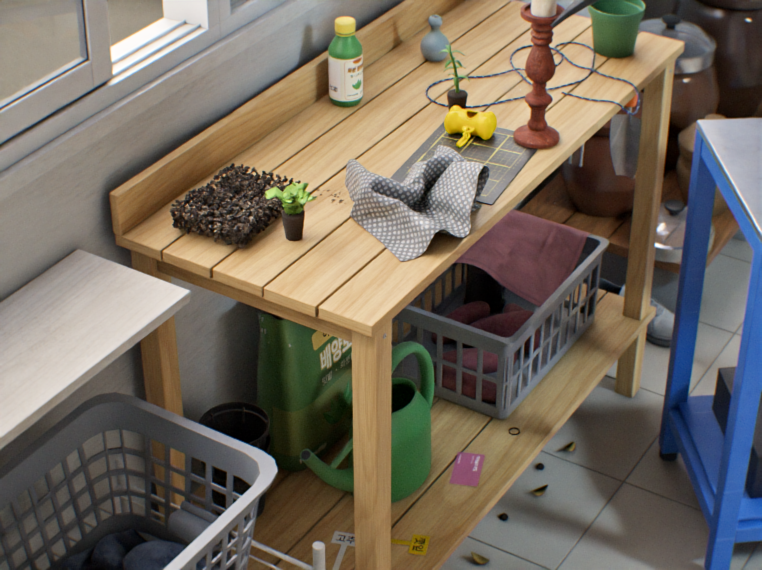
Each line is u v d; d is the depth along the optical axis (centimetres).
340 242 231.9
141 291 221.2
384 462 232.3
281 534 267.0
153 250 231.2
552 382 302.7
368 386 223.2
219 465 224.9
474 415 294.3
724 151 265.1
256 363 286.5
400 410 267.0
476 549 292.5
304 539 266.0
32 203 219.3
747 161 262.1
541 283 316.1
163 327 244.2
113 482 257.5
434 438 288.6
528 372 295.4
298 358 268.0
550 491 306.2
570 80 277.0
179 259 229.0
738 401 259.3
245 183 240.3
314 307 218.1
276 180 240.9
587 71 280.1
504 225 317.3
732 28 381.6
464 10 303.1
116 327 213.8
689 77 363.8
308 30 268.0
